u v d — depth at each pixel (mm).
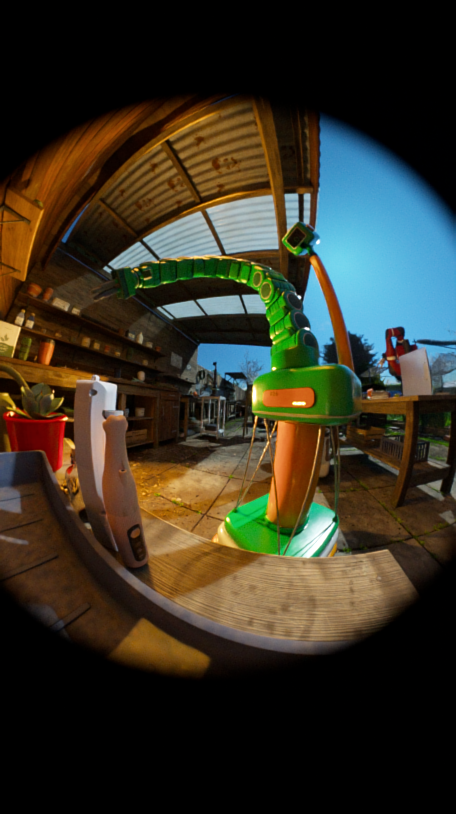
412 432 393
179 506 756
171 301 2298
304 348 363
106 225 765
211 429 2769
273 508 383
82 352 1356
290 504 343
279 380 358
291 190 386
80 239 828
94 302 1393
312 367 290
